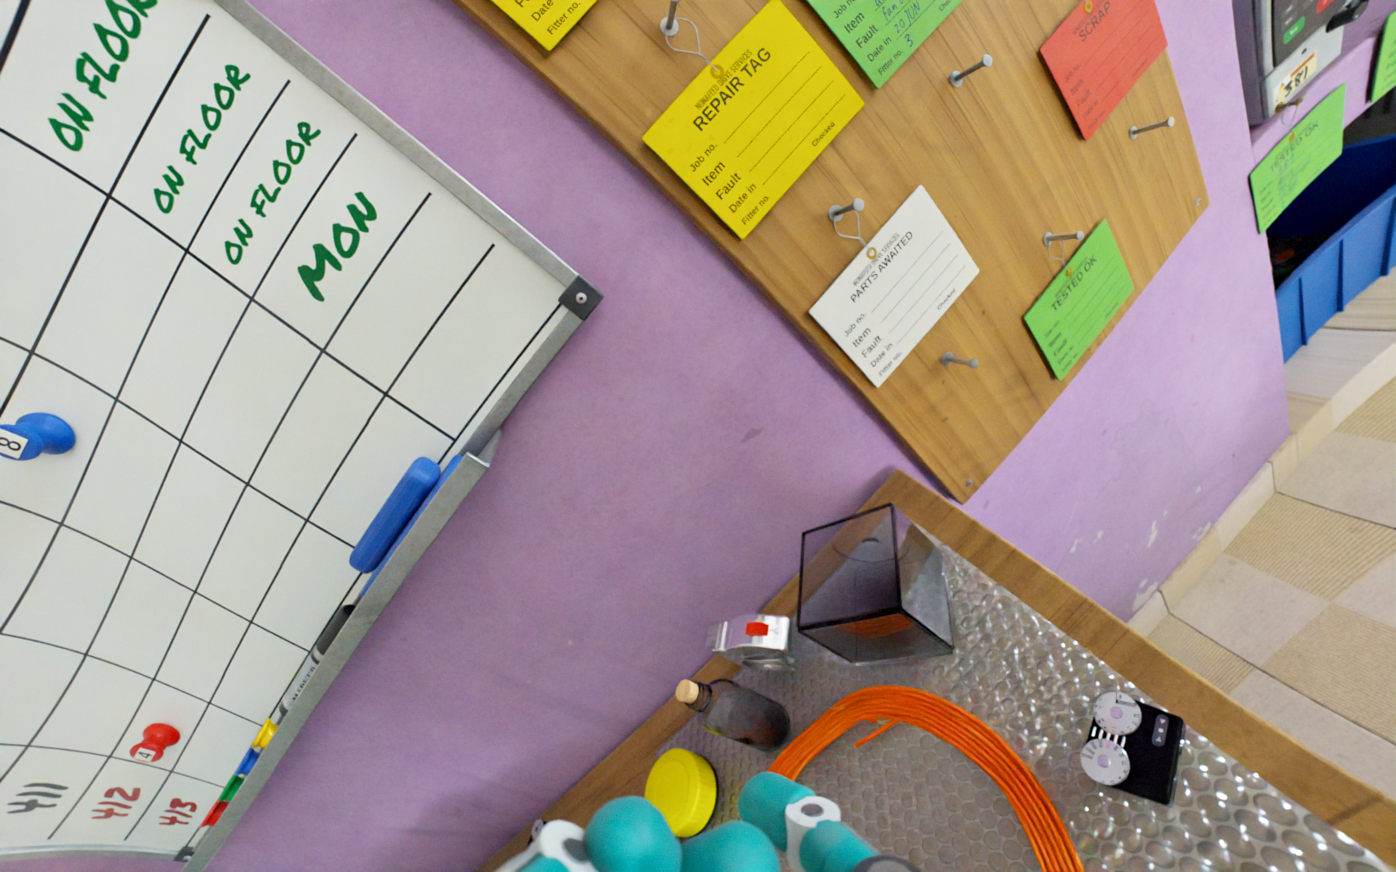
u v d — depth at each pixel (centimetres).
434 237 27.5
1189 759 17.3
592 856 9.0
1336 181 68.0
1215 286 47.0
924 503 38.0
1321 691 53.6
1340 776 14.6
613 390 35.2
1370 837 13.8
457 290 29.0
